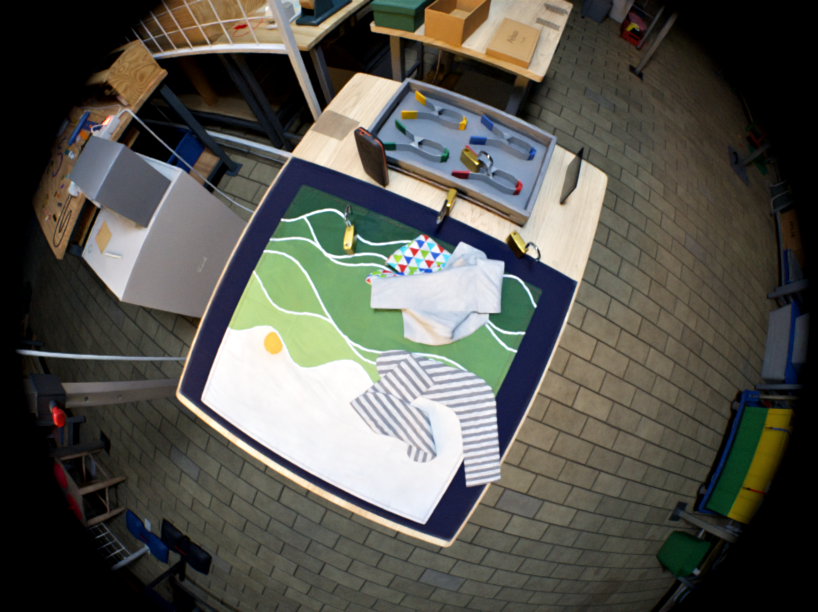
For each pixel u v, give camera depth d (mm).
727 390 1181
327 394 524
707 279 1261
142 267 648
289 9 545
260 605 1053
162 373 1218
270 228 561
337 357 532
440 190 569
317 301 543
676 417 1176
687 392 1194
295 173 575
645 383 1202
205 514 1129
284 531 1130
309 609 1062
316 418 519
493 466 505
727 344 1215
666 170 1342
